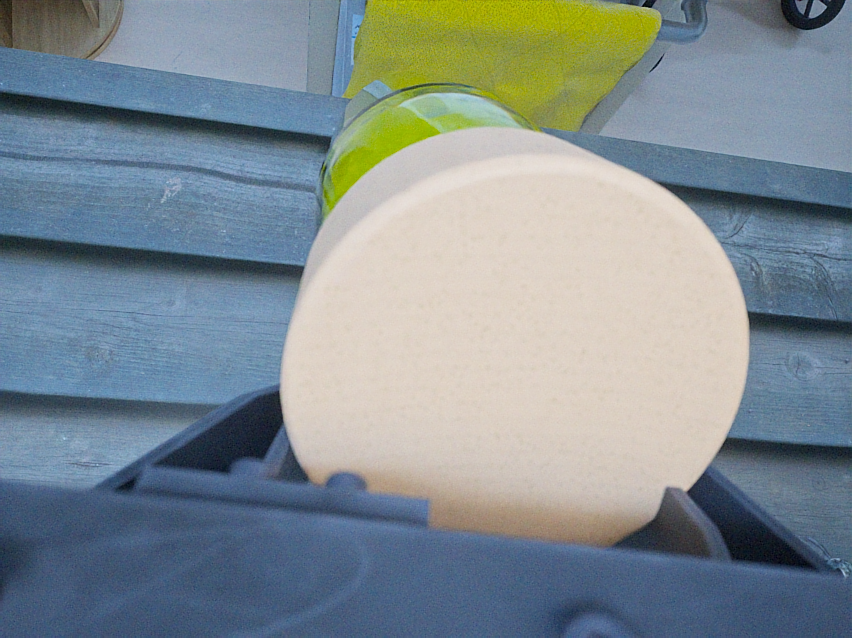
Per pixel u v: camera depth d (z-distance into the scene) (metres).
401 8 0.689
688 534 0.080
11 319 0.547
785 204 0.739
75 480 0.521
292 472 0.090
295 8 1.541
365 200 0.079
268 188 0.625
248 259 0.601
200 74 1.444
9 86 0.604
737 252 0.708
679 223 0.073
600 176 0.070
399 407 0.079
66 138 0.600
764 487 0.635
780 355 0.681
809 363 0.685
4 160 0.584
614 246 0.073
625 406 0.082
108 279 0.571
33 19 1.370
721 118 1.695
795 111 1.751
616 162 0.711
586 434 0.083
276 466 0.077
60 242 0.573
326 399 0.078
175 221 0.598
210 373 0.565
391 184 0.076
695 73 1.722
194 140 0.624
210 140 0.627
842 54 1.847
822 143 1.737
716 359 0.080
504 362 0.078
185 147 0.620
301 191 0.630
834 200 0.755
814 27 1.774
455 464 0.083
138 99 0.625
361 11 1.203
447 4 0.691
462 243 0.072
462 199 0.070
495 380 0.079
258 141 0.637
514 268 0.073
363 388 0.078
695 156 0.734
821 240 0.735
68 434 0.530
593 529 0.089
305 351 0.075
